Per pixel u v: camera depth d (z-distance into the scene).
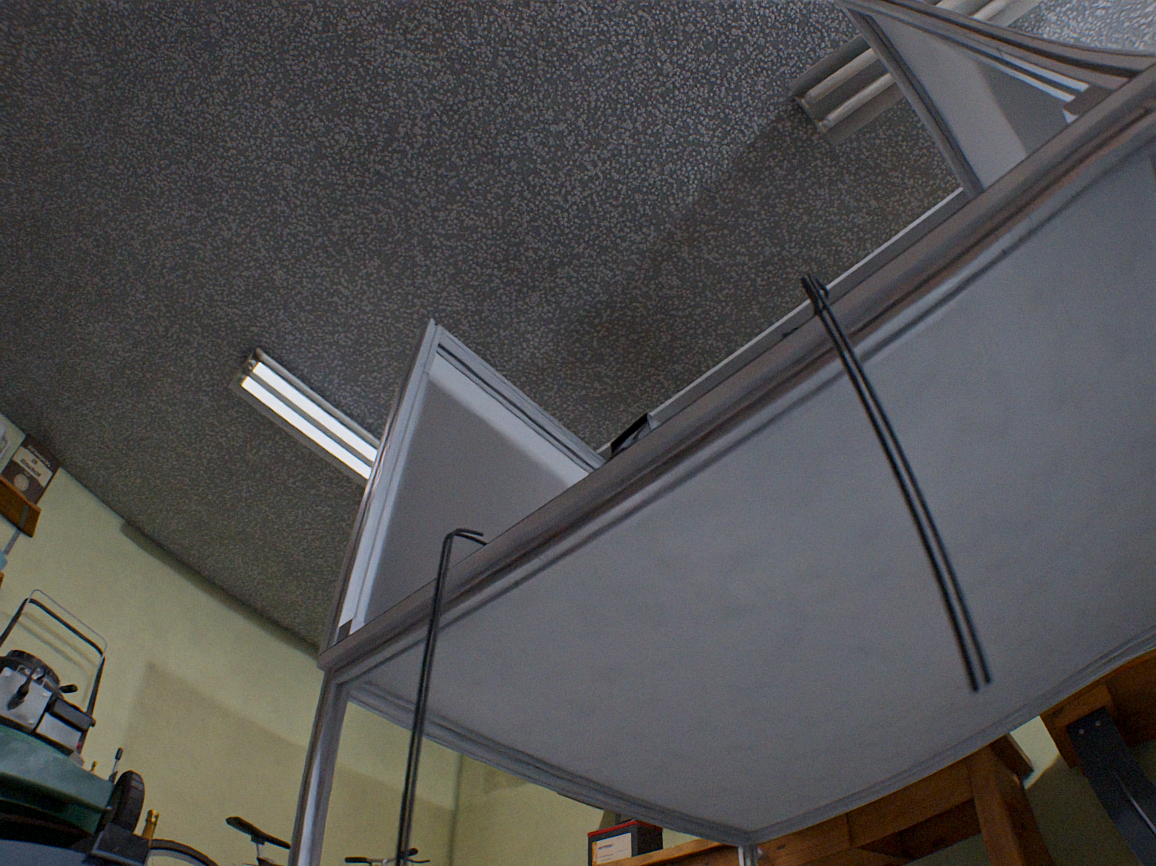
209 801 2.272
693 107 1.696
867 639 0.885
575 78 1.655
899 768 1.214
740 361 1.706
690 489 0.707
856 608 0.838
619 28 1.567
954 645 0.913
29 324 2.069
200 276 1.995
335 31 1.549
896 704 1.017
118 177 1.751
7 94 1.532
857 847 1.339
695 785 1.184
